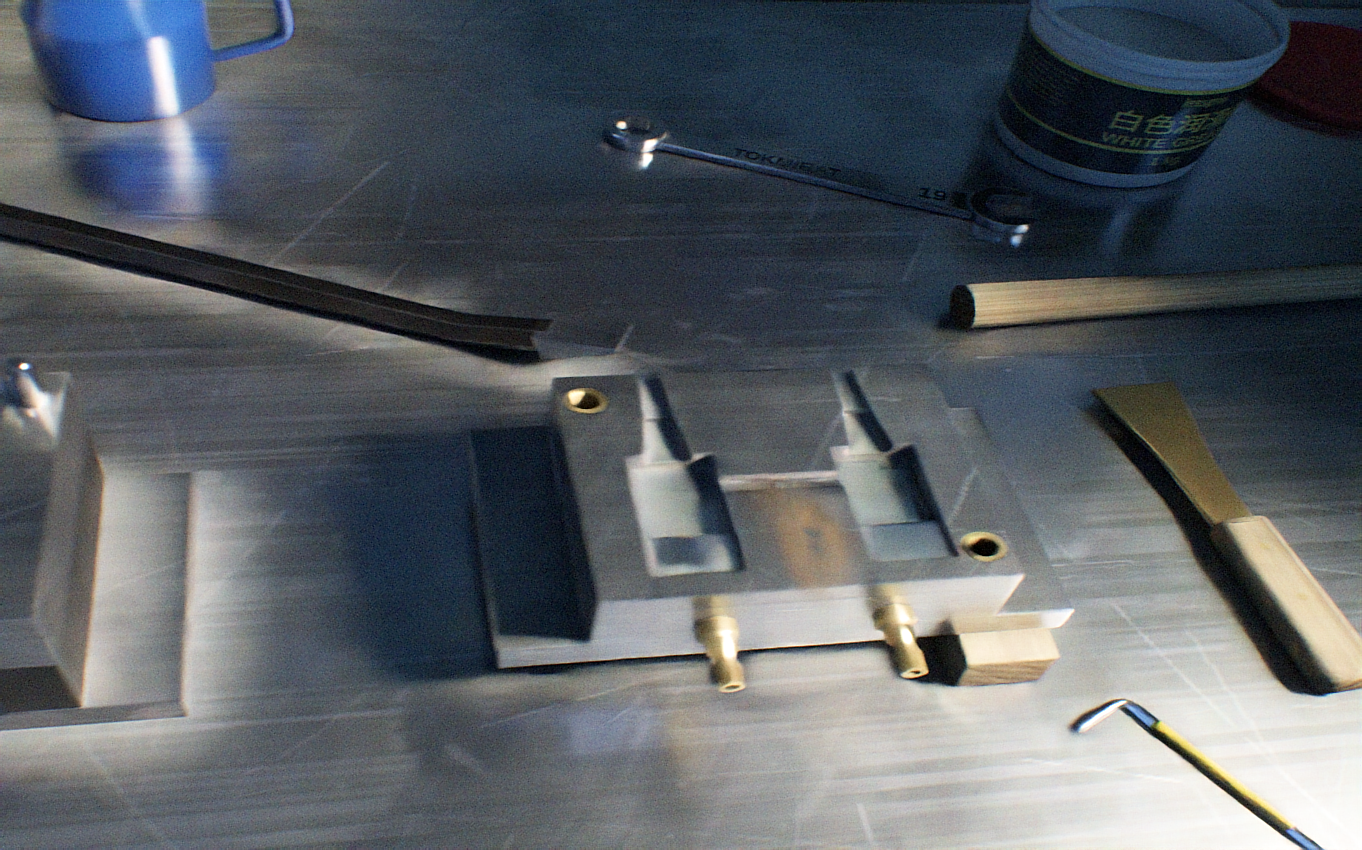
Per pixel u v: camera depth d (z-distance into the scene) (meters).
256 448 0.595
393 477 0.592
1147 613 0.583
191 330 0.640
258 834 0.476
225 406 0.610
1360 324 0.732
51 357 0.619
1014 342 0.694
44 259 0.663
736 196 0.753
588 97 0.804
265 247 0.685
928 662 0.554
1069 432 0.653
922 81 0.854
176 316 0.645
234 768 0.492
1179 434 0.646
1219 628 0.581
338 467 0.593
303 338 0.644
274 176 0.724
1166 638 0.575
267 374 0.626
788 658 0.549
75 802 0.477
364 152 0.746
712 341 0.671
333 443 0.602
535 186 0.741
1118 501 0.626
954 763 0.524
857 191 0.761
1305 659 0.561
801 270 0.716
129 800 0.480
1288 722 0.552
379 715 0.512
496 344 0.638
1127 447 0.650
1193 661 0.568
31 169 0.708
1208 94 0.732
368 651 0.531
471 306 0.671
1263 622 0.586
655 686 0.533
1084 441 0.650
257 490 0.579
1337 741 0.548
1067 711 0.545
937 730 0.533
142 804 0.479
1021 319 0.689
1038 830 0.508
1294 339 0.718
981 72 0.868
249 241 0.687
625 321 0.675
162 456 0.587
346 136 0.755
